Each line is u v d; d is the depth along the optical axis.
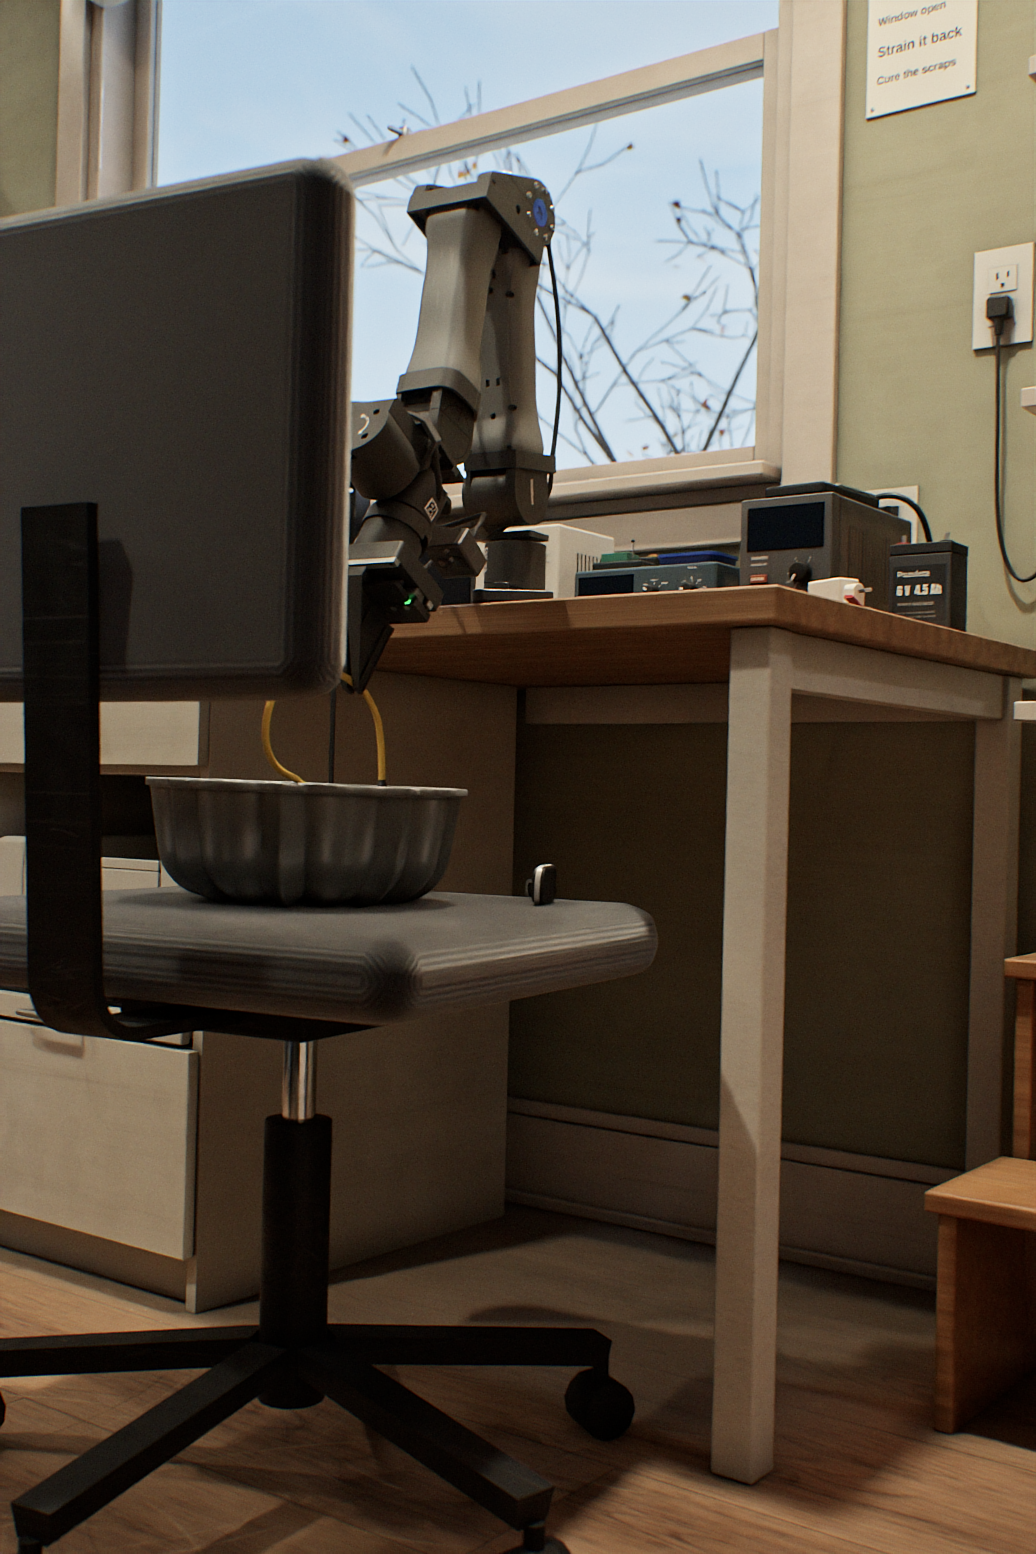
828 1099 2.019
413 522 1.410
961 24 1.942
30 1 3.031
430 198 1.501
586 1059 2.236
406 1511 1.294
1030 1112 1.634
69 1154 1.868
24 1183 1.916
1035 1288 1.654
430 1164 2.081
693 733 2.146
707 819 2.131
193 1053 1.758
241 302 1.043
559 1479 1.362
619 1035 2.205
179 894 1.393
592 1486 1.350
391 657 1.790
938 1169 1.923
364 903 1.281
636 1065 2.188
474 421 1.500
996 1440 1.469
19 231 1.140
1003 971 1.643
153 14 2.947
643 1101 2.180
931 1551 1.248
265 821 1.231
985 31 1.927
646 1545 1.246
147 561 1.077
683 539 2.143
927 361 1.962
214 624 1.049
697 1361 1.656
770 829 1.367
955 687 1.709
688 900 2.145
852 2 2.031
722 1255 1.379
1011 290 1.896
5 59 3.073
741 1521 1.291
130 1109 1.806
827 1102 2.020
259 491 1.033
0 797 2.063
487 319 1.564
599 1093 2.223
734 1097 1.375
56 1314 1.752
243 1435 1.438
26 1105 1.917
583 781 2.249
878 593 1.804
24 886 1.994
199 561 1.056
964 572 1.730
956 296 1.942
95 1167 1.840
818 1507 1.320
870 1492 1.352
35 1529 1.089
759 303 2.146
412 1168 2.052
